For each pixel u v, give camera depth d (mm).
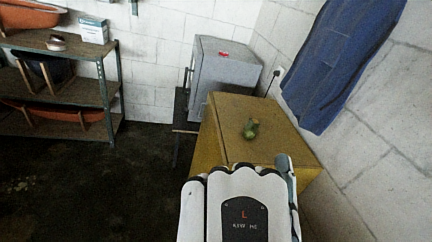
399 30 578
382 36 556
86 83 1699
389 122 578
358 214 641
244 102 1077
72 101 1467
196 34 1541
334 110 690
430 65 500
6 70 1571
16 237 1133
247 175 136
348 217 674
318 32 800
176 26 1611
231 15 1613
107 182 1534
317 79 782
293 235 115
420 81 517
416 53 531
